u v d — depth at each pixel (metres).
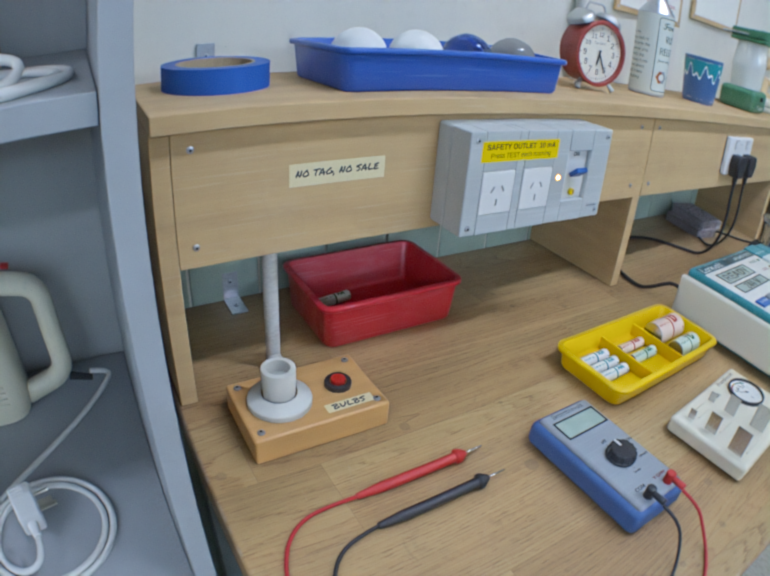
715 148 0.858
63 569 0.399
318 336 0.679
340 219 0.548
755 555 0.401
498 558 0.418
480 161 0.530
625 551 0.420
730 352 0.705
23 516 0.405
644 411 0.589
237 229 0.497
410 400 0.593
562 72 0.866
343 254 0.764
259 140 0.468
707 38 1.030
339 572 0.401
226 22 0.581
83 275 0.623
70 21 0.481
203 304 0.736
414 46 0.551
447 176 0.559
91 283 0.633
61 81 0.250
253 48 0.613
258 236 0.511
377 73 0.514
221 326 0.692
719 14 1.002
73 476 0.497
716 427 0.511
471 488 0.476
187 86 0.475
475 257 0.918
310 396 0.532
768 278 0.732
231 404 0.538
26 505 0.413
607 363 0.642
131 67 0.220
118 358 0.679
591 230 0.871
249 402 0.517
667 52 0.780
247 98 0.469
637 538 0.432
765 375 0.655
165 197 0.449
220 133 0.447
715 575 0.387
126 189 0.245
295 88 0.525
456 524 0.450
